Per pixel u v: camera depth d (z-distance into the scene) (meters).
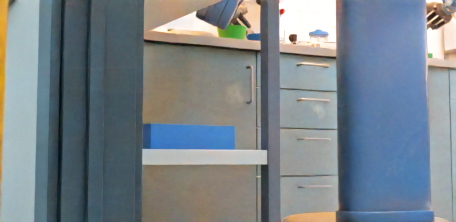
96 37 1.084
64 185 1.055
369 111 1.968
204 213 2.423
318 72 2.709
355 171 1.954
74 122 1.069
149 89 2.358
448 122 3.030
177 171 2.385
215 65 2.489
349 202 1.954
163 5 1.669
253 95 2.557
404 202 1.973
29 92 1.261
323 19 3.521
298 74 2.662
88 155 1.065
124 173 1.102
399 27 2.015
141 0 1.150
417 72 2.024
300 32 3.445
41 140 1.098
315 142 2.676
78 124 1.072
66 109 1.065
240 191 2.500
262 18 1.406
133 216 1.104
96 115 1.075
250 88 2.518
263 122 1.386
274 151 1.373
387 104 1.983
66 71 1.069
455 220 3.006
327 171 2.694
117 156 1.099
